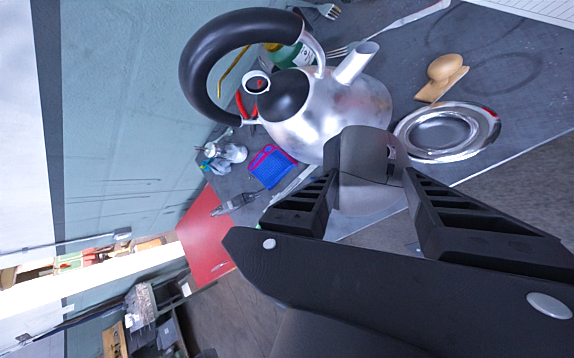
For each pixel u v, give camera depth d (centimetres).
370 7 31.1
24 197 54.3
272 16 12.5
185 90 16.9
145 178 72.3
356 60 18.7
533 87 20.3
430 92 24.8
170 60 42.2
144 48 38.1
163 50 39.9
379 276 5.1
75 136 46.5
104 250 763.6
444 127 25.1
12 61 31.3
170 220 117.4
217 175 62.9
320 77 20.1
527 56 20.6
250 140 51.5
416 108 27.1
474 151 21.6
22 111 37.5
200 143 70.2
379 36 30.2
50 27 30.1
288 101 20.1
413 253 105.9
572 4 18.7
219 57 14.3
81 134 46.8
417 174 10.4
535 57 20.2
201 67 14.6
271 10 12.4
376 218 30.7
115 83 40.9
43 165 48.9
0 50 29.7
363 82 23.2
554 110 19.5
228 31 12.5
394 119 28.9
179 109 53.8
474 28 23.2
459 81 24.1
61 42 32.1
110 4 31.1
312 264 5.9
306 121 21.9
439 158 23.6
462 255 5.5
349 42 33.4
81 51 34.2
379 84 25.7
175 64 43.3
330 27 35.8
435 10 25.4
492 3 22.2
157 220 108.6
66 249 88.9
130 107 46.8
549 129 19.7
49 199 59.2
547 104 19.7
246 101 52.5
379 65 30.3
